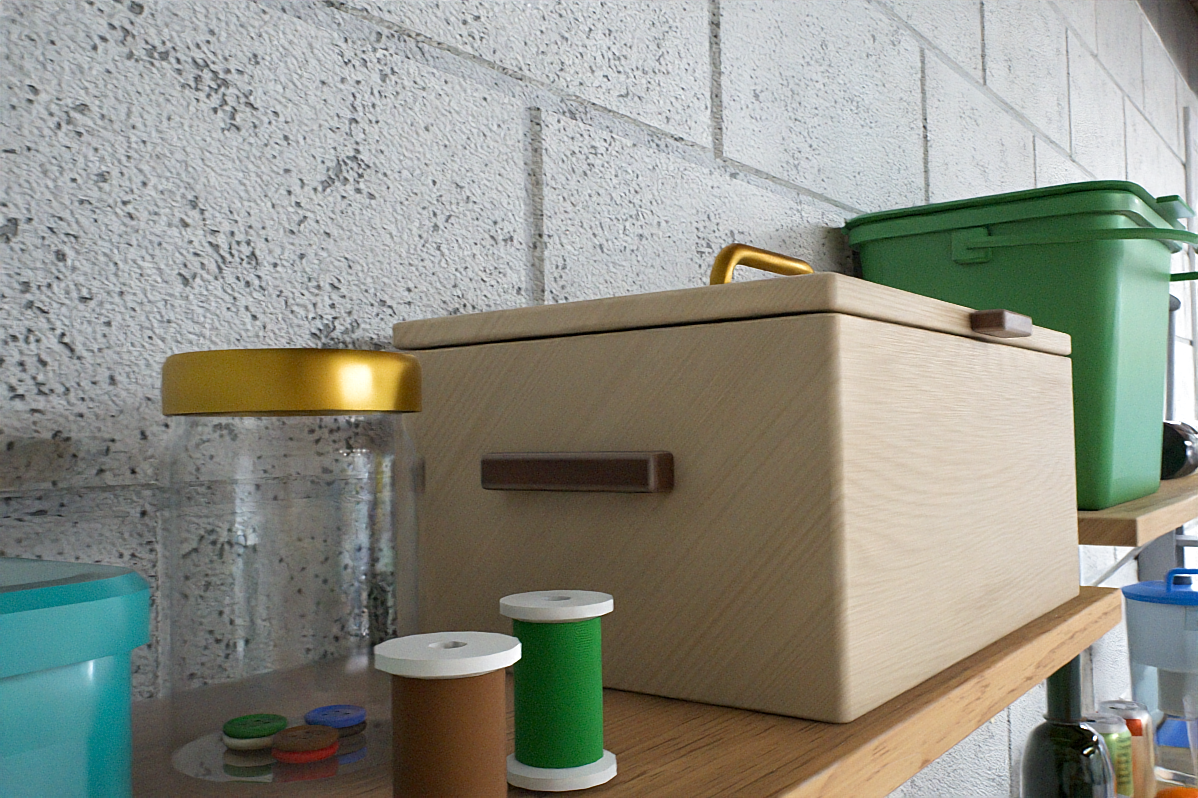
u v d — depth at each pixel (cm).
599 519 37.8
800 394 33.2
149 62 38.3
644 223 63.5
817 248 82.7
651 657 36.4
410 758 20.8
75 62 36.2
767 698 33.7
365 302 46.0
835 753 29.5
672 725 32.7
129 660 19.7
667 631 36.0
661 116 65.7
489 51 53.2
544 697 26.7
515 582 40.1
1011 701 41.5
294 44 43.5
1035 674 44.3
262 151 42.1
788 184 79.6
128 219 37.5
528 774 26.5
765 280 34.1
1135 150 191.5
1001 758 115.0
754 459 34.1
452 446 42.2
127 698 19.6
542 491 39.4
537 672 26.7
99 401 36.4
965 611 41.2
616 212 61.2
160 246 38.4
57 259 35.4
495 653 20.9
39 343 34.8
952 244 77.4
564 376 38.9
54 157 35.5
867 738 30.9
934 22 107.2
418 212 48.7
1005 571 45.5
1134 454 80.2
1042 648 45.3
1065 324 74.2
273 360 27.2
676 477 35.9
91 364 36.2
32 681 17.7
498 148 53.3
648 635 36.5
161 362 38.3
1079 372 73.9
